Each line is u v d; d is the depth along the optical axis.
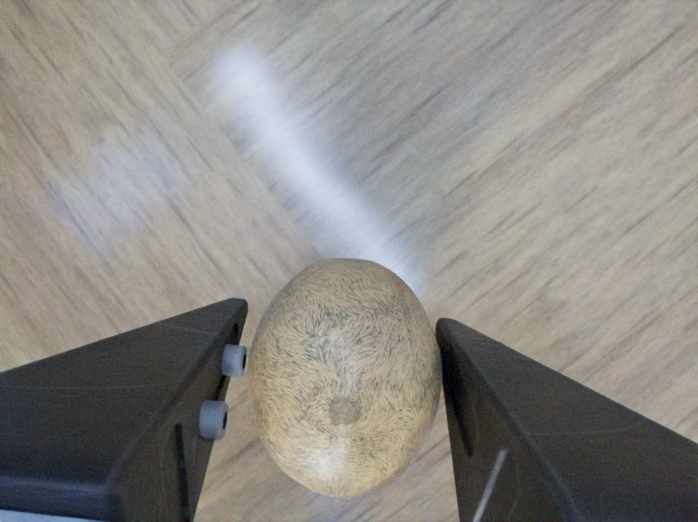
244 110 0.122
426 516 0.124
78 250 0.123
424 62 0.122
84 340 0.124
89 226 0.123
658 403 0.123
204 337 0.074
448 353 0.091
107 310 0.124
